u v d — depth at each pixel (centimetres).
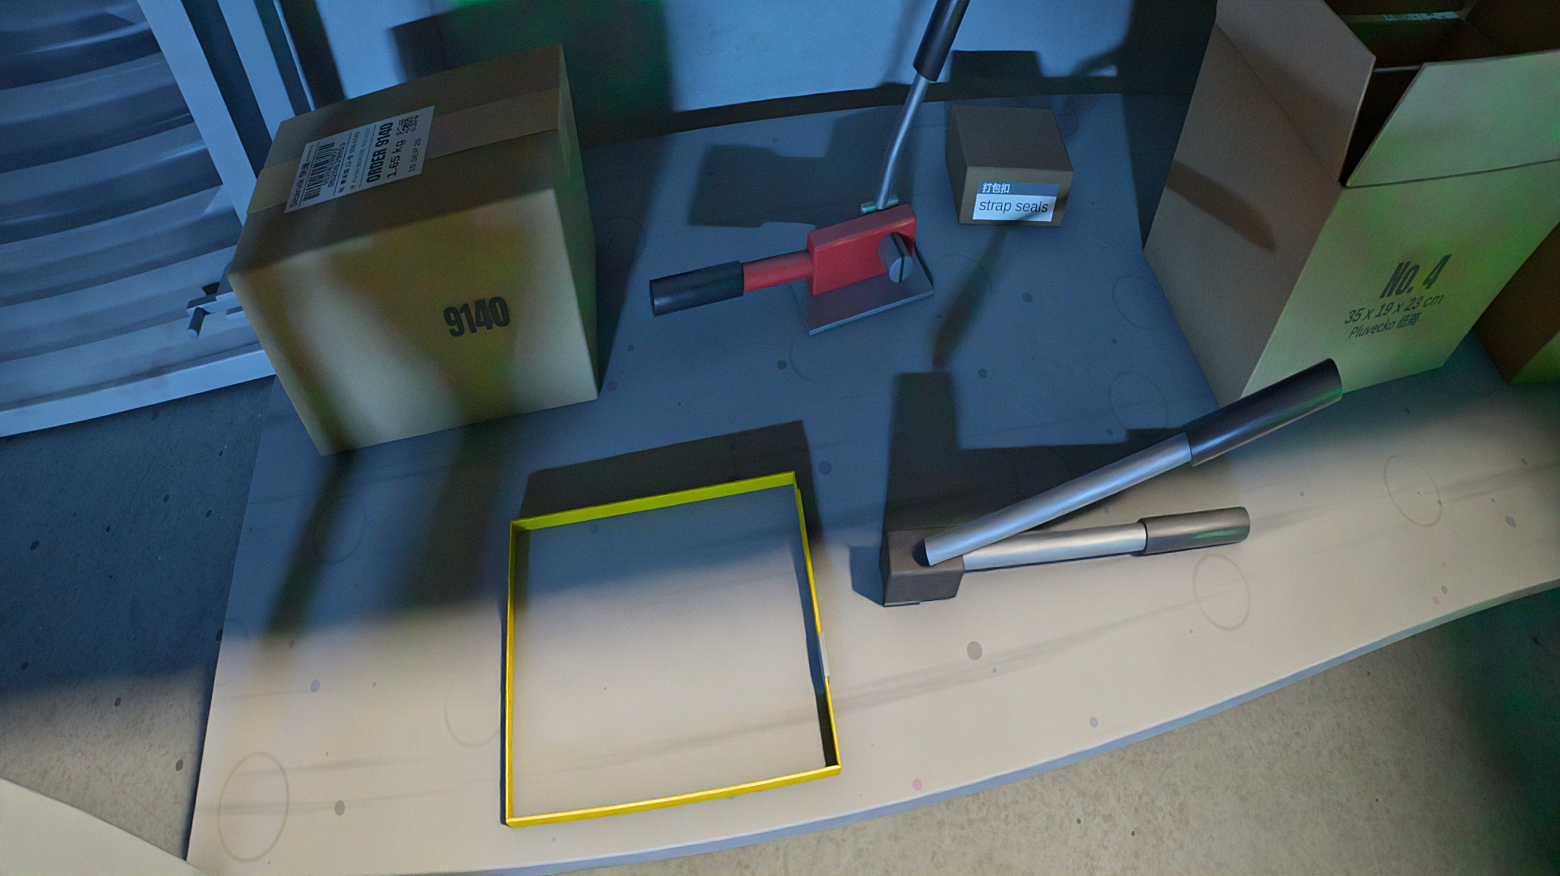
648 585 61.3
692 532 63.6
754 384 70.8
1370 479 64.4
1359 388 69.6
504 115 59.8
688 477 66.1
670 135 88.7
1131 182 84.6
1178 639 57.8
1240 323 64.0
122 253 81.3
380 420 66.2
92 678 77.0
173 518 88.3
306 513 64.8
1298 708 74.2
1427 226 54.2
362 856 50.5
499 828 52.0
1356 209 51.1
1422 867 64.8
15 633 79.7
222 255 86.7
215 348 94.7
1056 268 77.6
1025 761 53.9
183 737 74.0
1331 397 45.2
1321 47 47.0
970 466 66.2
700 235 80.3
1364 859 65.7
